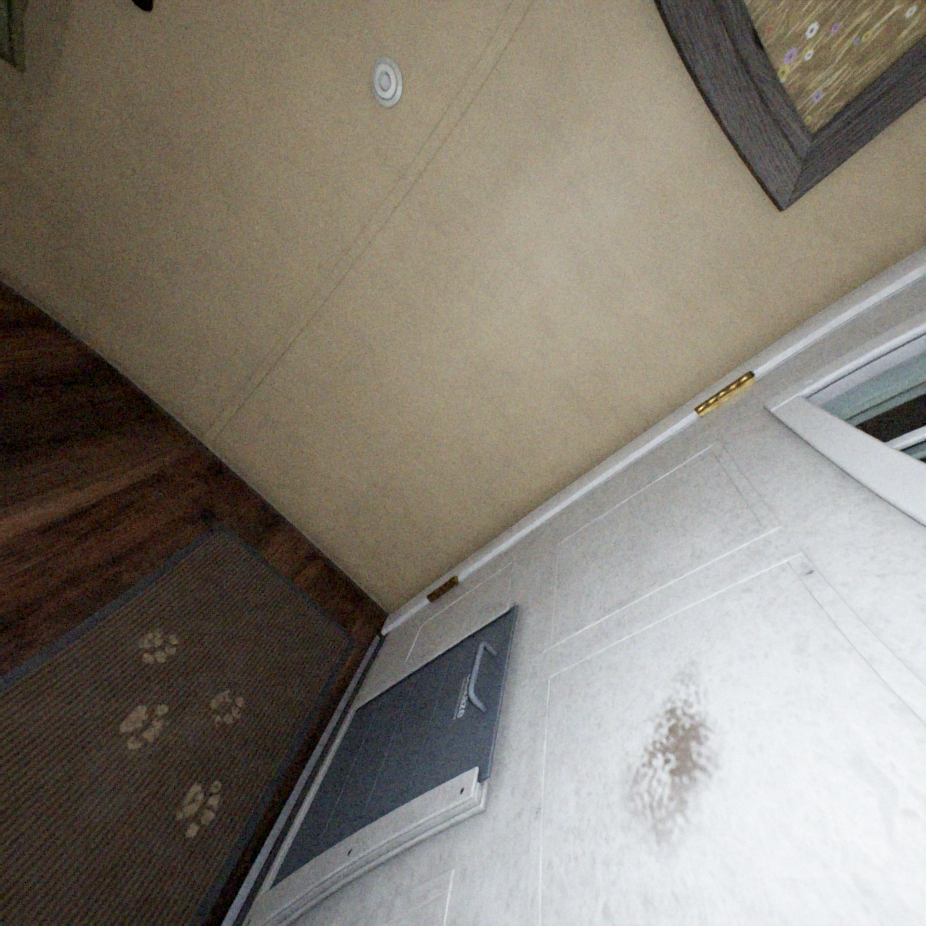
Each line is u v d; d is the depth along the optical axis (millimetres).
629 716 520
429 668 926
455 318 1050
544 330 1020
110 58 1025
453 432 1155
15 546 933
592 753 521
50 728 828
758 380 885
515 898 481
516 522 1214
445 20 876
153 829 839
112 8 997
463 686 781
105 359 1291
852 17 798
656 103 852
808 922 350
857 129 811
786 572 518
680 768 443
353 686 1203
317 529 1362
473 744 651
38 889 769
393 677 1005
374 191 991
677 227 904
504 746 630
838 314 848
